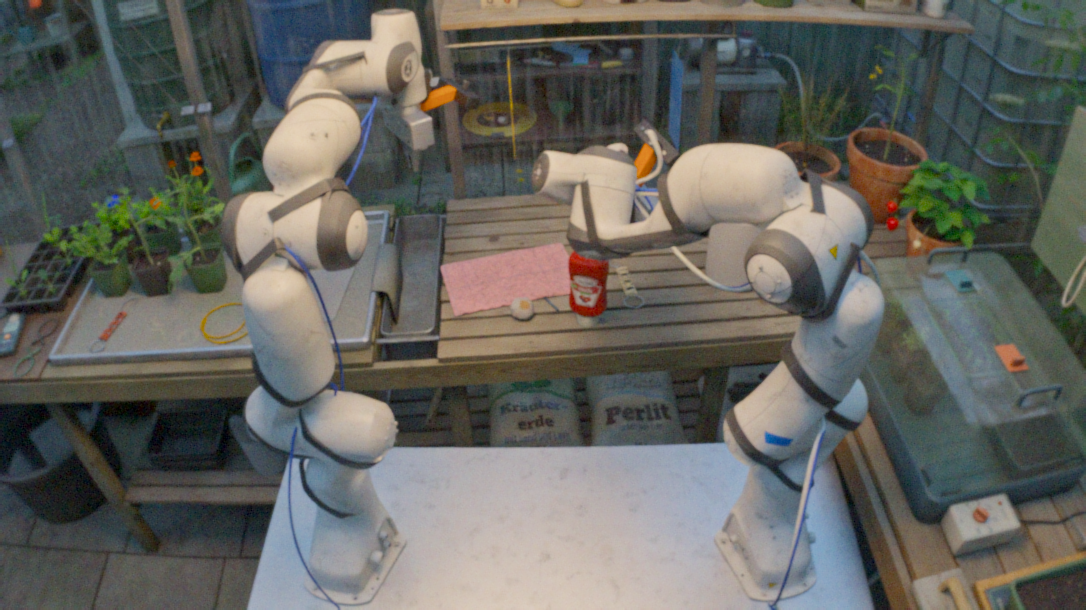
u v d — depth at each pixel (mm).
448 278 1755
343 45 1248
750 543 1256
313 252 987
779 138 3874
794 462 1179
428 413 2100
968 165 2535
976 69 2400
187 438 2022
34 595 1918
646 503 1427
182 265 1653
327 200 987
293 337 997
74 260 1819
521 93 4011
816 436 1097
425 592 1294
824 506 1388
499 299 1682
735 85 3538
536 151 3848
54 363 1562
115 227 1793
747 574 1279
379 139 3449
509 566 1333
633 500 1434
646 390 2071
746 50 3518
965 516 1105
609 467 1499
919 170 1599
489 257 1812
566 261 1786
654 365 1607
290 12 2990
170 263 1758
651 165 1335
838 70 3974
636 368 1609
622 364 1599
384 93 1265
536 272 1750
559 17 1530
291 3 2961
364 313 1665
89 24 5770
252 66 3788
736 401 2022
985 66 2336
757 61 3738
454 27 1531
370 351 1581
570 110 3583
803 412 1039
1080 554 1050
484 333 1611
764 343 1585
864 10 1583
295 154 981
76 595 1933
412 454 1545
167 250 1751
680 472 1479
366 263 1808
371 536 1293
